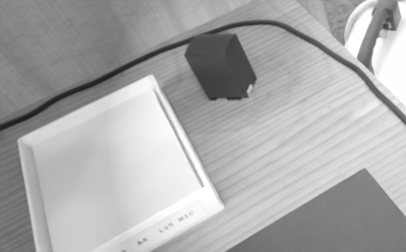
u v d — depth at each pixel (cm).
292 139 45.9
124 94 49.8
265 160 44.7
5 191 47.0
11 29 50.8
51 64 54.6
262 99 50.0
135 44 58.2
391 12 125.5
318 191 41.6
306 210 36.8
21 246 42.5
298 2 66.3
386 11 124.8
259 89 51.0
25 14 50.7
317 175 42.7
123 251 38.7
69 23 53.3
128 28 56.8
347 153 43.8
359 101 47.8
